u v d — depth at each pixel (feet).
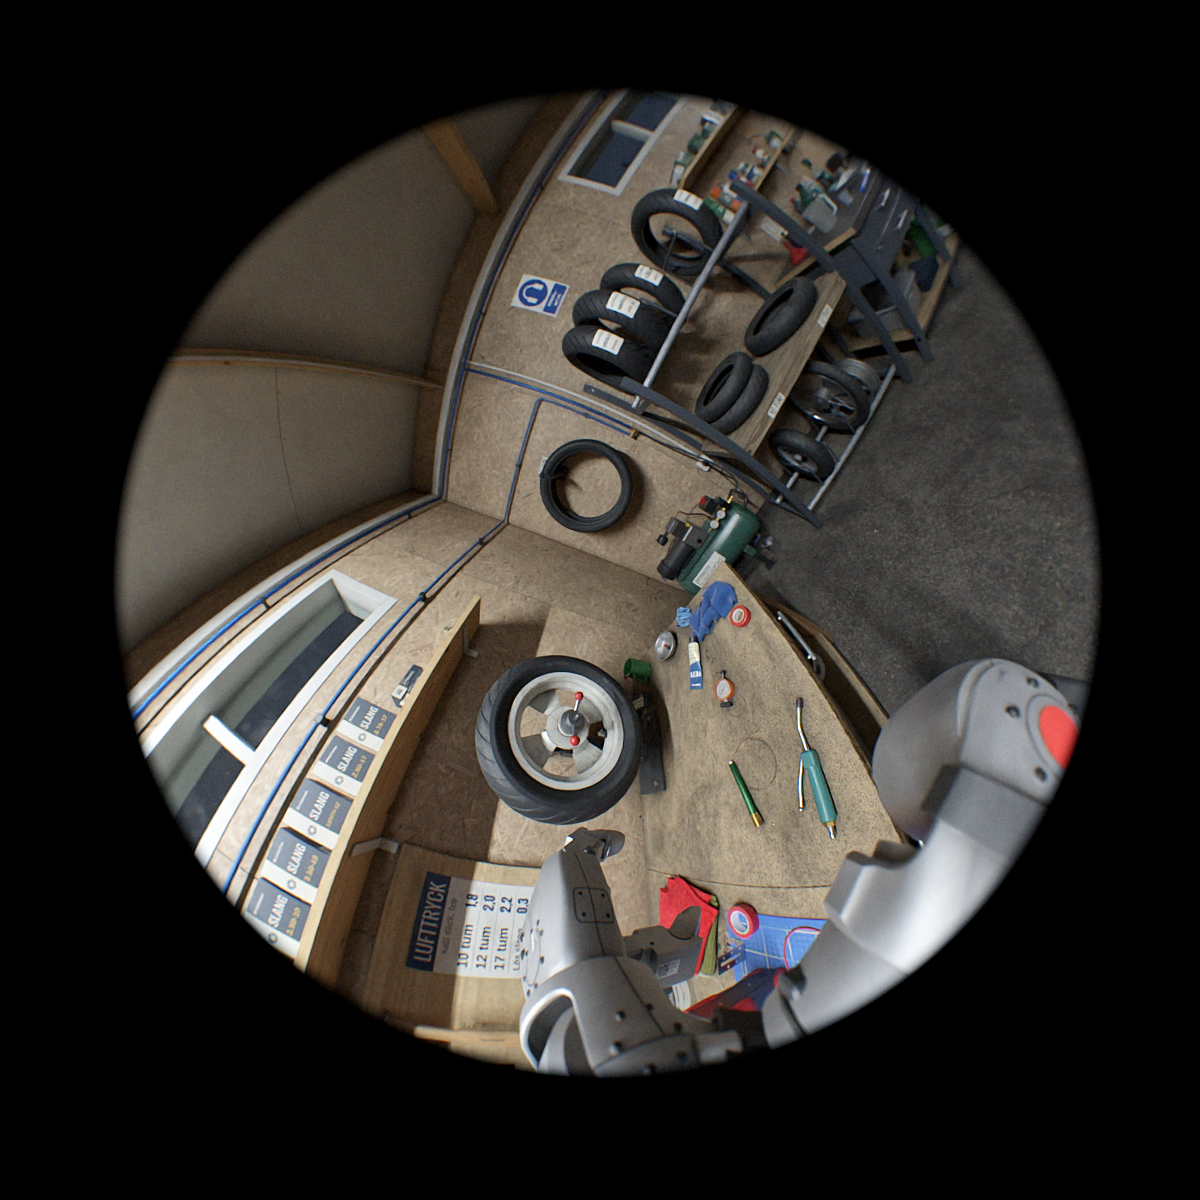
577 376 3.282
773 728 1.026
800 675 1.014
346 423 1.962
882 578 2.081
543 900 0.183
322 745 0.851
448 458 4.034
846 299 1.571
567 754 1.706
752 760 1.041
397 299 1.390
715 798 1.111
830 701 0.826
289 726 0.740
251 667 0.789
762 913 0.402
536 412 3.653
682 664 2.132
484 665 2.263
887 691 1.615
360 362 1.601
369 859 0.506
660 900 0.805
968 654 0.827
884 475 2.146
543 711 1.535
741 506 3.869
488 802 1.270
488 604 2.967
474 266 1.746
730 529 3.943
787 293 1.632
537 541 4.948
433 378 2.984
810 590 3.278
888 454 2.053
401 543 2.963
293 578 1.404
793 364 1.871
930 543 1.452
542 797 0.960
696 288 1.523
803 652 2.221
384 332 1.618
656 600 5.146
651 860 1.197
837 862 0.349
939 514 1.332
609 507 4.869
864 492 2.507
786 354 1.897
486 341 2.725
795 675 1.044
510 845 1.068
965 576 0.991
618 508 4.171
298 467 1.494
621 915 0.813
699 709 1.669
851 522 2.715
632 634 3.832
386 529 3.001
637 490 4.638
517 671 1.564
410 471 4.034
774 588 4.101
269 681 0.989
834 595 2.803
